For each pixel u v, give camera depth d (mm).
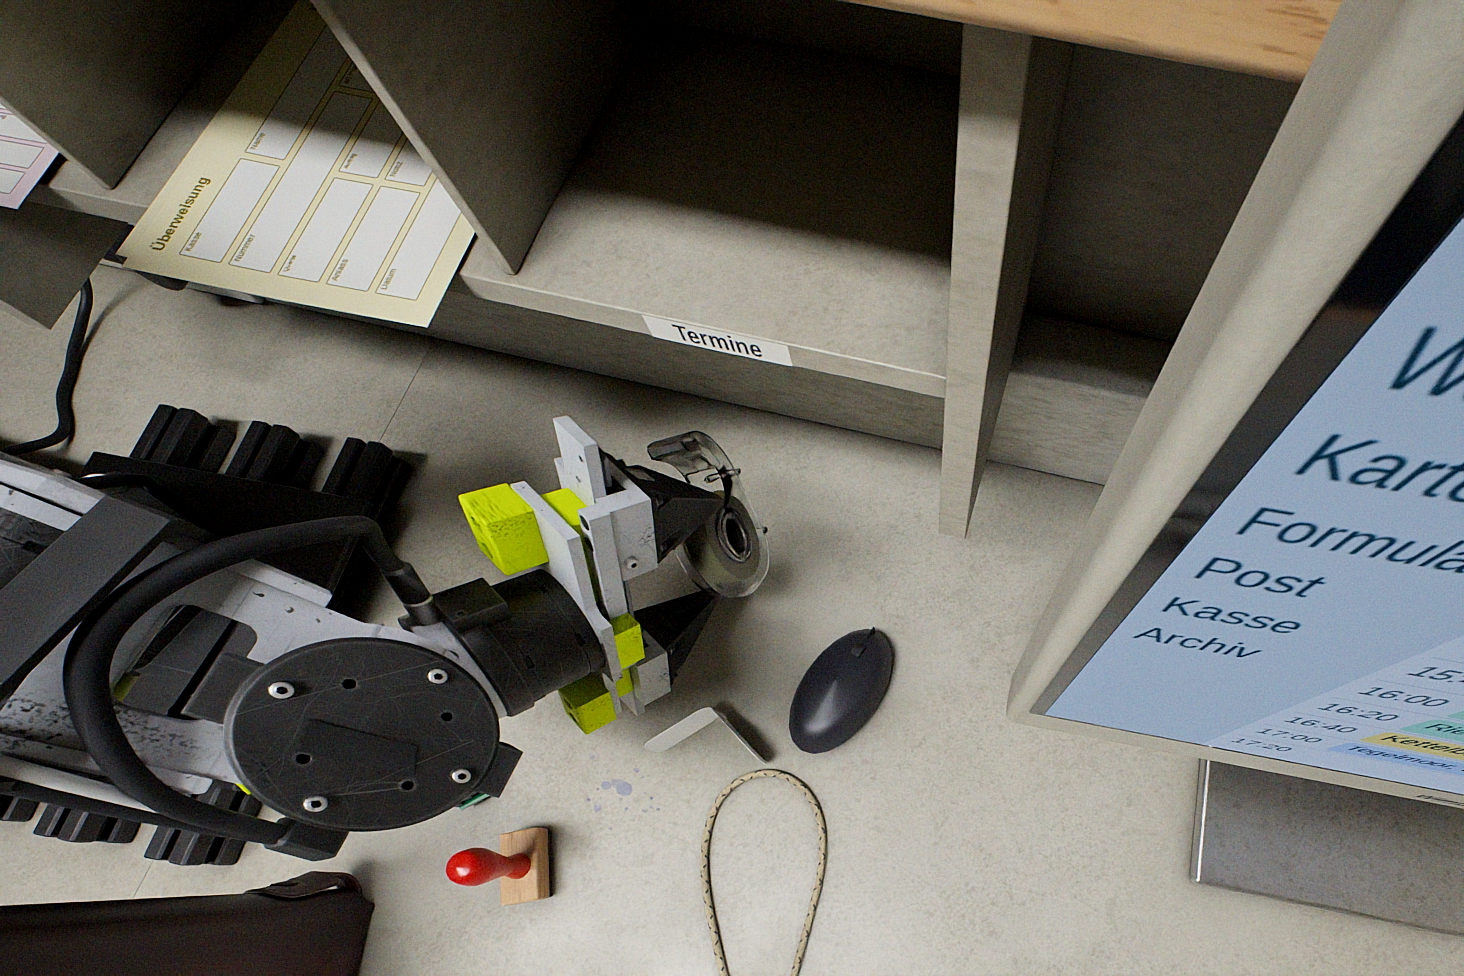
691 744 424
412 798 183
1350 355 89
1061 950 393
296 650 162
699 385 476
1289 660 192
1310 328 87
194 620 395
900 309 257
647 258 263
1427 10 58
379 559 220
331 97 282
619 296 258
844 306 258
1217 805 402
